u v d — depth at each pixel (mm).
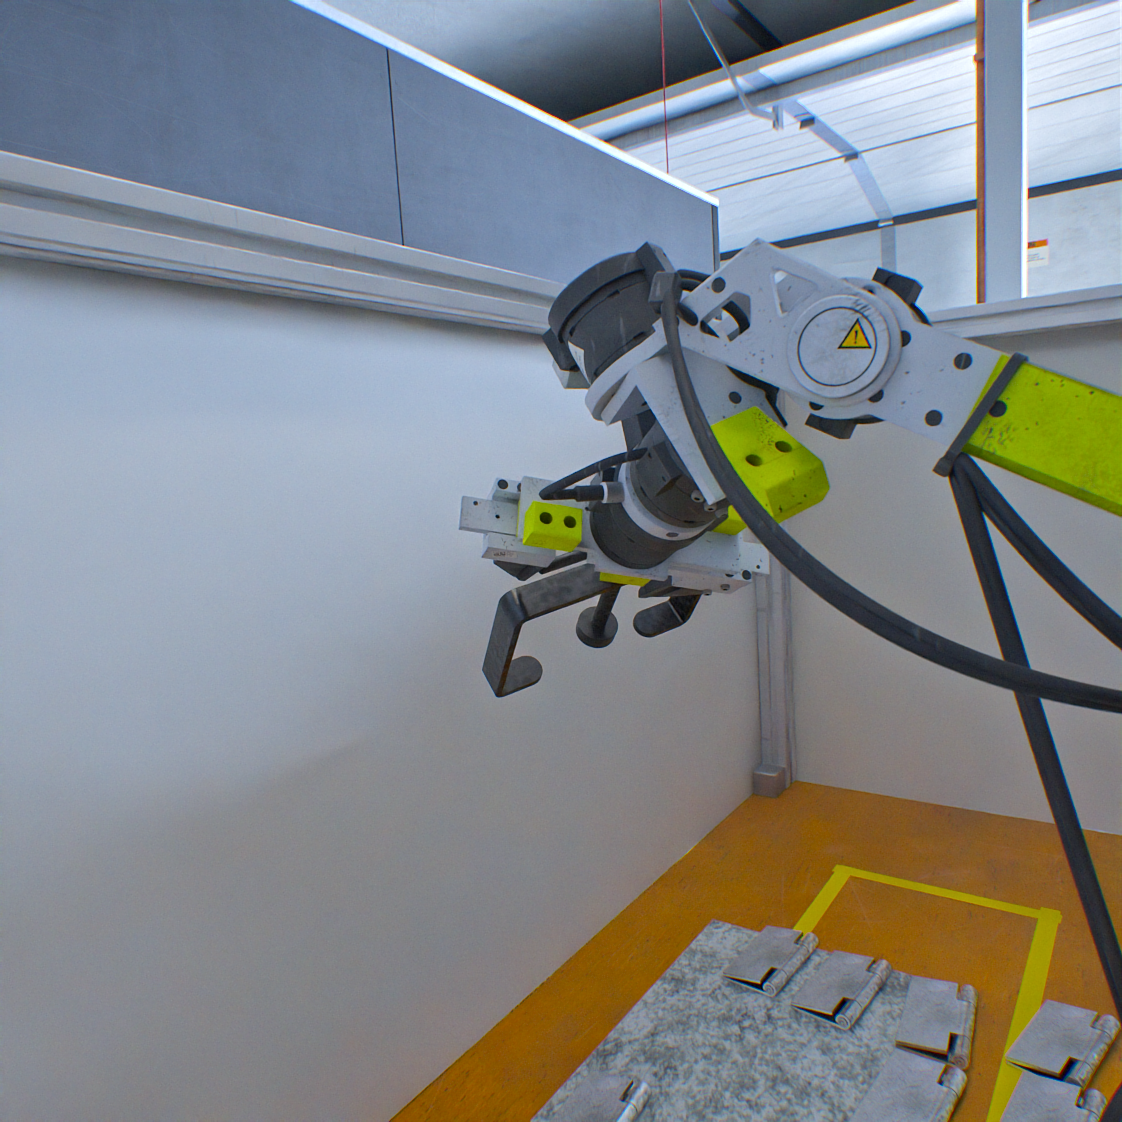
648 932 927
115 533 492
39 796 461
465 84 1548
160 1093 521
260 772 575
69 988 476
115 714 494
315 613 610
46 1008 466
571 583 607
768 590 1275
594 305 415
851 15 3118
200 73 1130
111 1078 496
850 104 3251
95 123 1022
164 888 520
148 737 510
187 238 492
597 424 910
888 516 1192
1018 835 1098
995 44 1482
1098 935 336
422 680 700
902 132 3604
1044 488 1078
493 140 1616
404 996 690
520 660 689
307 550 603
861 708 1250
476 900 762
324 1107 625
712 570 522
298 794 601
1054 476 320
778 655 1271
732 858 1083
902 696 1214
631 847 987
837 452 1220
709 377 405
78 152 1006
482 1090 707
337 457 624
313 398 605
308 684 606
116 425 491
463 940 748
